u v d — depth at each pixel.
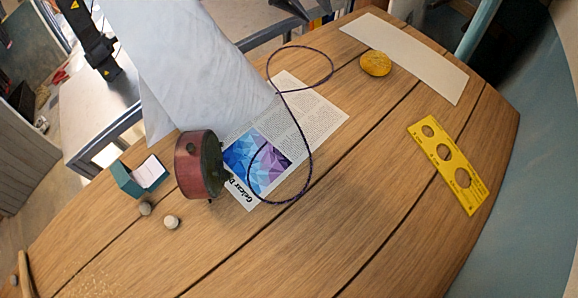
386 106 0.446
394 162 0.388
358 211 0.347
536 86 0.437
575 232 0.112
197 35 0.236
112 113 0.449
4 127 0.722
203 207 0.344
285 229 0.333
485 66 1.126
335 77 0.479
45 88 1.634
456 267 0.296
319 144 0.401
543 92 0.374
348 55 0.517
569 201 0.148
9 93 1.379
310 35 0.551
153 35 0.198
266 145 0.398
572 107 0.218
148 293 0.270
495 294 0.180
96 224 0.314
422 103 0.455
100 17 0.998
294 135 0.408
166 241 0.314
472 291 0.227
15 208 0.983
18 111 1.232
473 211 0.337
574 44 0.254
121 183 0.287
